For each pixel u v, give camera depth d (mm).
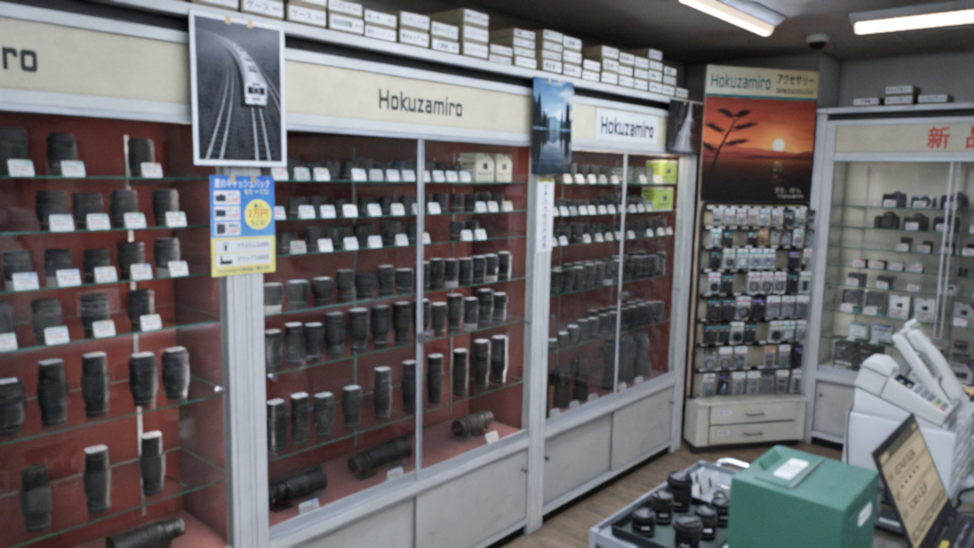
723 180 4519
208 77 2071
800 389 4836
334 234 2634
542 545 3440
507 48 3059
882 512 1760
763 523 1283
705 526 1895
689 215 4465
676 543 1841
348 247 2616
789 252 4571
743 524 1308
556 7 3539
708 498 2173
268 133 2231
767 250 4520
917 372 1994
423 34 2707
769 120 4534
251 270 2262
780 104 4535
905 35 4027
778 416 4673
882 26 3493
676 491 2045
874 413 1940
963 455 2099
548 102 3253
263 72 2197
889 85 4742
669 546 1873
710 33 4095
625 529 1959
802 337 4656
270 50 2207
